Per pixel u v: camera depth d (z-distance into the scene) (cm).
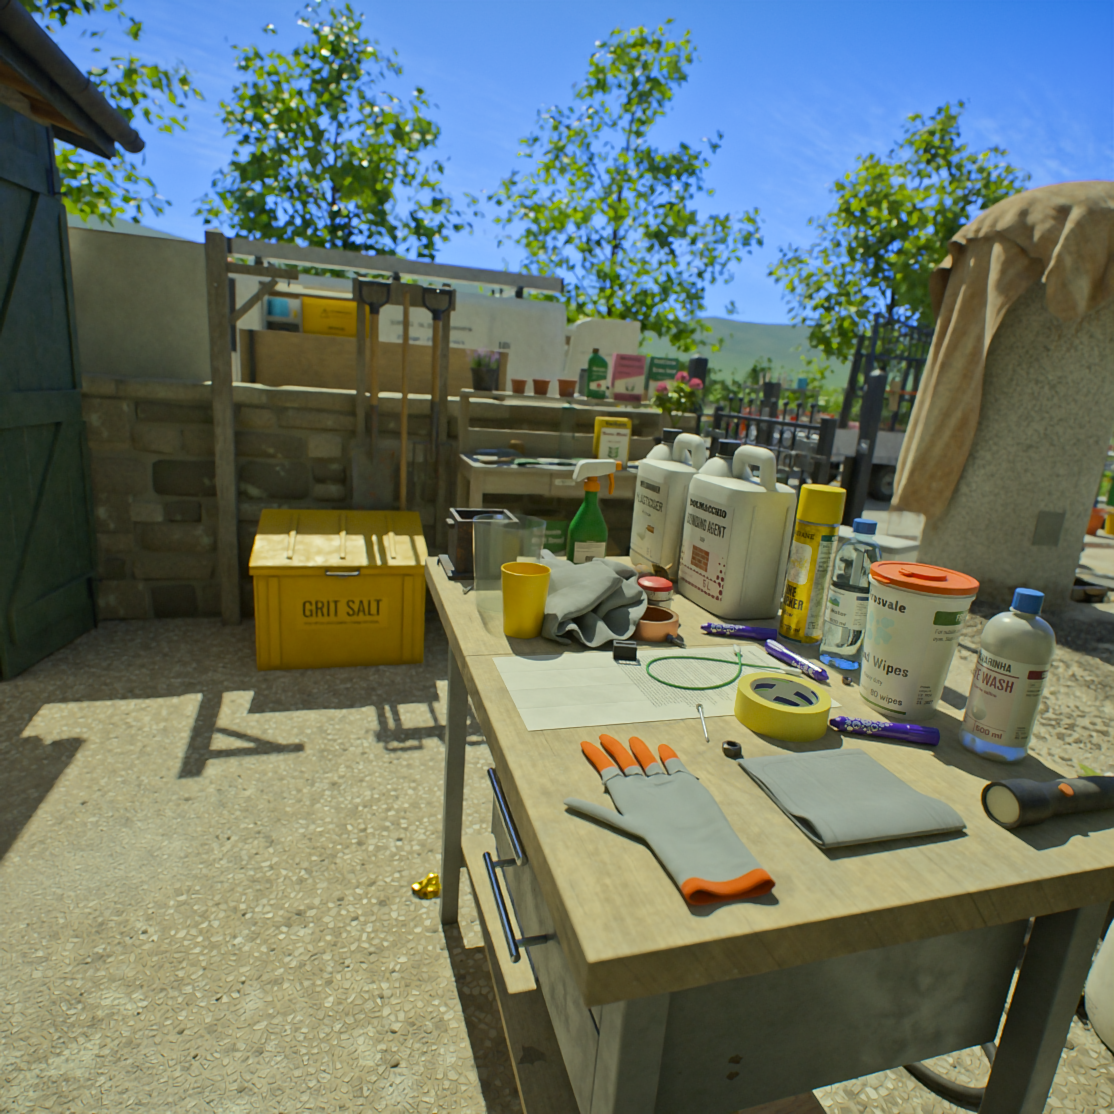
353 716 249.1
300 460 326.1
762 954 50.4
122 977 138.9
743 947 49.7
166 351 338.2
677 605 123.5
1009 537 443.4
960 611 81.2
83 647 288.9
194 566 323.1
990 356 440.9
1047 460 428.3
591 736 75.3
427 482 343.9
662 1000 54.3
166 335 336.4
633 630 103.4
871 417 426.6
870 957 66.6
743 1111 97.1
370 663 291.5
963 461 453.3
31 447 259.6
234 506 310.9
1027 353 424.0
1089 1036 142.2
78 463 289.2
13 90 265.0
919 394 482.0
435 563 138.7
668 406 317.4
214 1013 132.7
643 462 144.6
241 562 328.8
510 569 104.8
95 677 263.6
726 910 51.5
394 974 144.3
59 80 235.3
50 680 258.6
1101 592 499.0
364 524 307.3
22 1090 116.5
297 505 330.6
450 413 338.2
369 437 332.1
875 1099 126.0
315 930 154.0
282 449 321.0
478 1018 135.9
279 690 264.5
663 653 100.3
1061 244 387.9
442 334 323.3
